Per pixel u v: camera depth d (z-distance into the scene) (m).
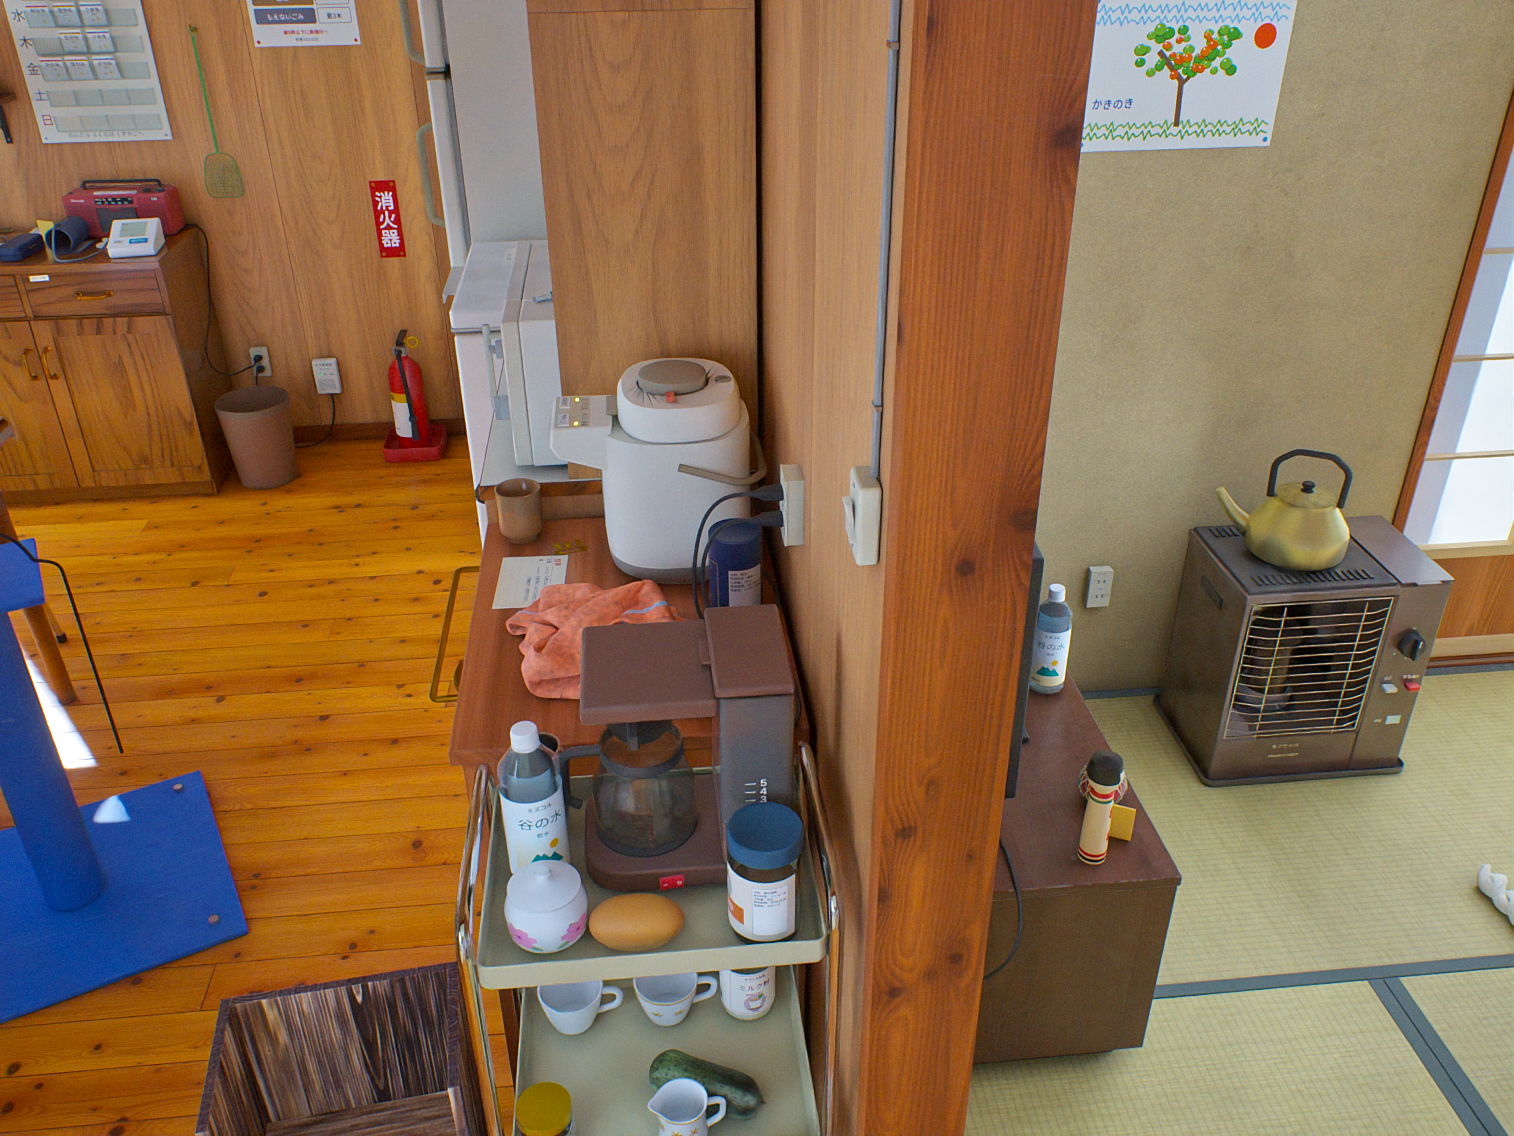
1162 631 2.926
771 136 1.707
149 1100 2.042
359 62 3.704
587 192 1.826
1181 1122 1.990
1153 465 2.702
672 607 1.797
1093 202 2.400
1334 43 2.298
